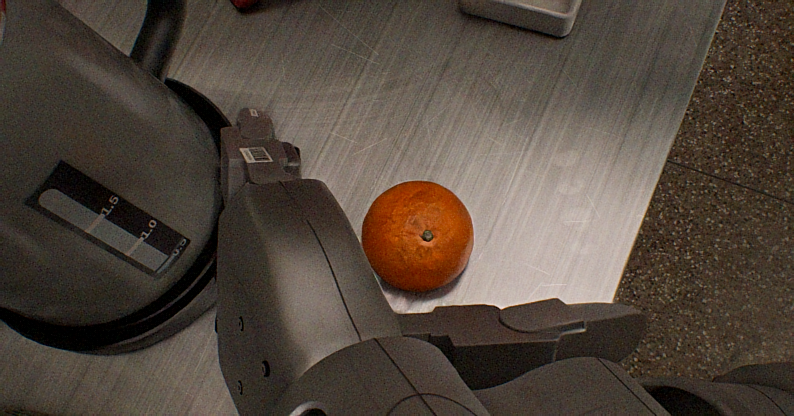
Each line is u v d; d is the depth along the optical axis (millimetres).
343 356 179
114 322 407
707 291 1270
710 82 1394
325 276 203
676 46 452
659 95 443
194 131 402
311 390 174
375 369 173
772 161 1330
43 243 316
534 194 432
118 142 326
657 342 1253
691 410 204
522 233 425
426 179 444
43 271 332
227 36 496
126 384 426
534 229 425
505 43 468
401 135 456
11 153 274
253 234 215
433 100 461
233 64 488
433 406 163
